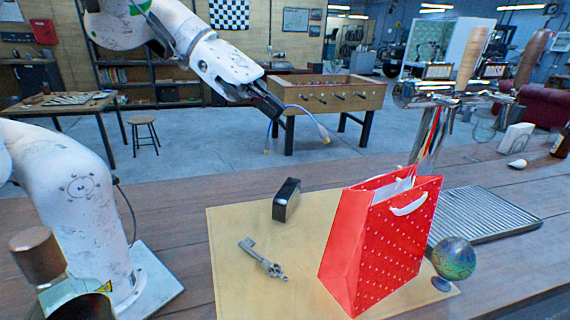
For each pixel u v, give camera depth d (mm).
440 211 730
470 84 717
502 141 1164
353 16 17549
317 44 5574
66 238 370
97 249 400
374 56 9172
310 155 3354
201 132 3949
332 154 3404
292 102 2956
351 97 3157
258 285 528
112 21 348
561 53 8869
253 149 3460
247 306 487
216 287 521
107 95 2957
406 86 682
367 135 3554
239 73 399
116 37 365
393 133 4197
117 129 3942
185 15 406
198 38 415
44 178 320
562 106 4290
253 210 745
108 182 386
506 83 4971
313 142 3746
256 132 4028
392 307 495
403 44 14909
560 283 558
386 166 1021
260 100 432
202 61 410
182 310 479
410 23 14733
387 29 16476
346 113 3929
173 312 474
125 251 455
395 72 9402
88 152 364
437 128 758
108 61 4380
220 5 4705
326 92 3026
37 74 4058
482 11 11094
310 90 2954
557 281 563
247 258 589
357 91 3144
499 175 986
